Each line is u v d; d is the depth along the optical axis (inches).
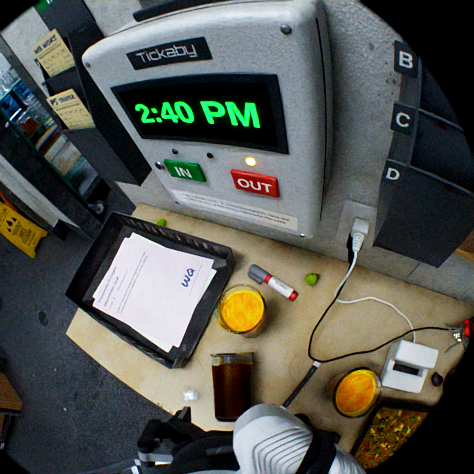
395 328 14.74
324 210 15.07
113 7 7.67
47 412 49.56
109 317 23.11
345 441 11.96
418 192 5.92
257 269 20.20
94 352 21.94
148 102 7.75
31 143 48.77
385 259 15.53
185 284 22.26
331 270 18.92
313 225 10.17
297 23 3.53
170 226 26.06
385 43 4.72
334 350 15.97
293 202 9.27
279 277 20.17
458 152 4.06
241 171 9.14
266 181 8.78
